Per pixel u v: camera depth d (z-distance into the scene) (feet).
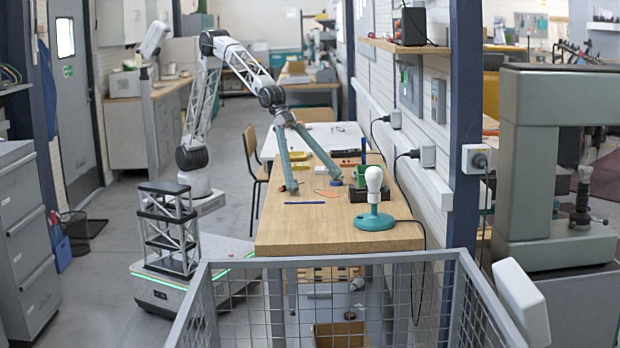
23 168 8.443
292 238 5.537
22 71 11.536
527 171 5.460
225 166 20.260
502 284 4.244
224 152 22.489
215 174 19.229
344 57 20.495
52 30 14.307
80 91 16.518
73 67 15.926
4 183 7.773
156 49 9.174
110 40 17.439
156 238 9.619
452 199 5.150
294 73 20.339
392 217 5.800
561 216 13.369
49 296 9.060
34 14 11.417
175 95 21.044
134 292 9.681
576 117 5.255
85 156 16.876
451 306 5.426
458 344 5.252
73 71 15.933
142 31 19.371
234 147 23.321
